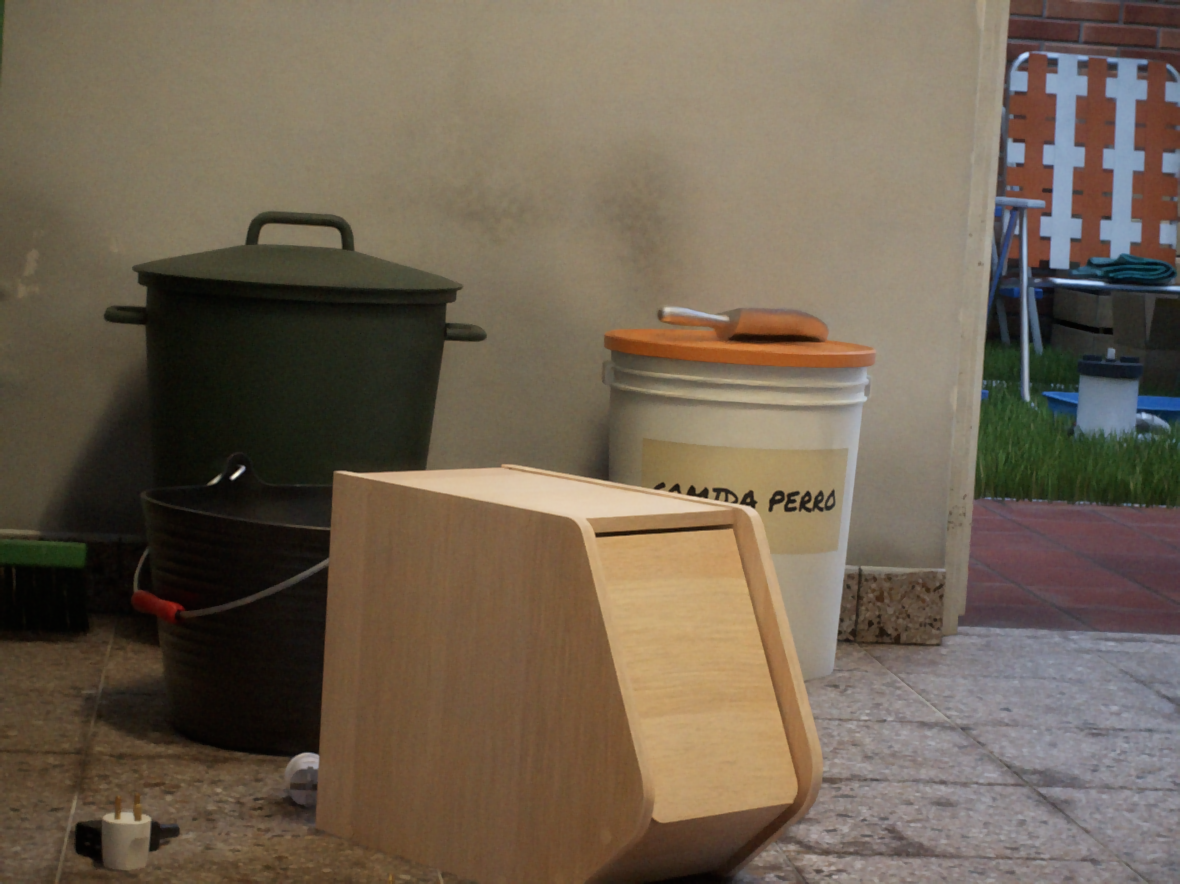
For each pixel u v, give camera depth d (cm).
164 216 349.8
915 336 362.5
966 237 362.1
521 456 358.1
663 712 227.3
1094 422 627.9
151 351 325.8
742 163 357.6
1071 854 257.2
